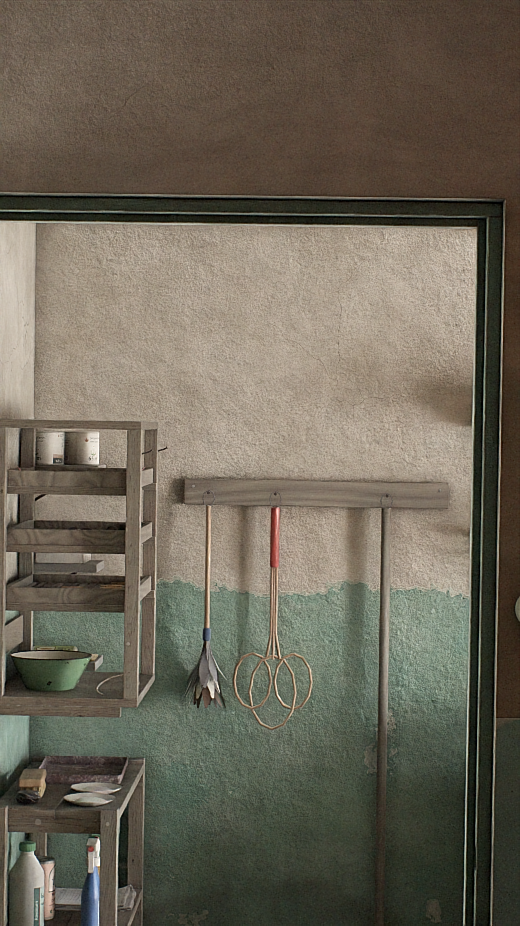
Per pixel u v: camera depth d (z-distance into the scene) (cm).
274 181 285.2
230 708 579.7
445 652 577.6
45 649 539.5
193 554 579.2
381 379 576.8
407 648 577.9
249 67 285.0
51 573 580.4
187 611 579.6
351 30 284.5
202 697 579.9
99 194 287.0
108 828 500.7
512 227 284.4
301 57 284.8
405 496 574.9
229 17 284.9
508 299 284.6
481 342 291.4
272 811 579.7
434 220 291.3
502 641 285.3
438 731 578.1
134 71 285.5
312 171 285.1
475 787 292.7
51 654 529.4
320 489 575.6
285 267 576.8
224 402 578.1
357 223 291.6
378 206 288.5
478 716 290.0
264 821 579.9
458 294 575.7
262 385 577.7
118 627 580.1
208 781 580.2
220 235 577.2
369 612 578.1
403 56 284.4
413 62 284.4
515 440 284.8
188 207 289.3
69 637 580.6
